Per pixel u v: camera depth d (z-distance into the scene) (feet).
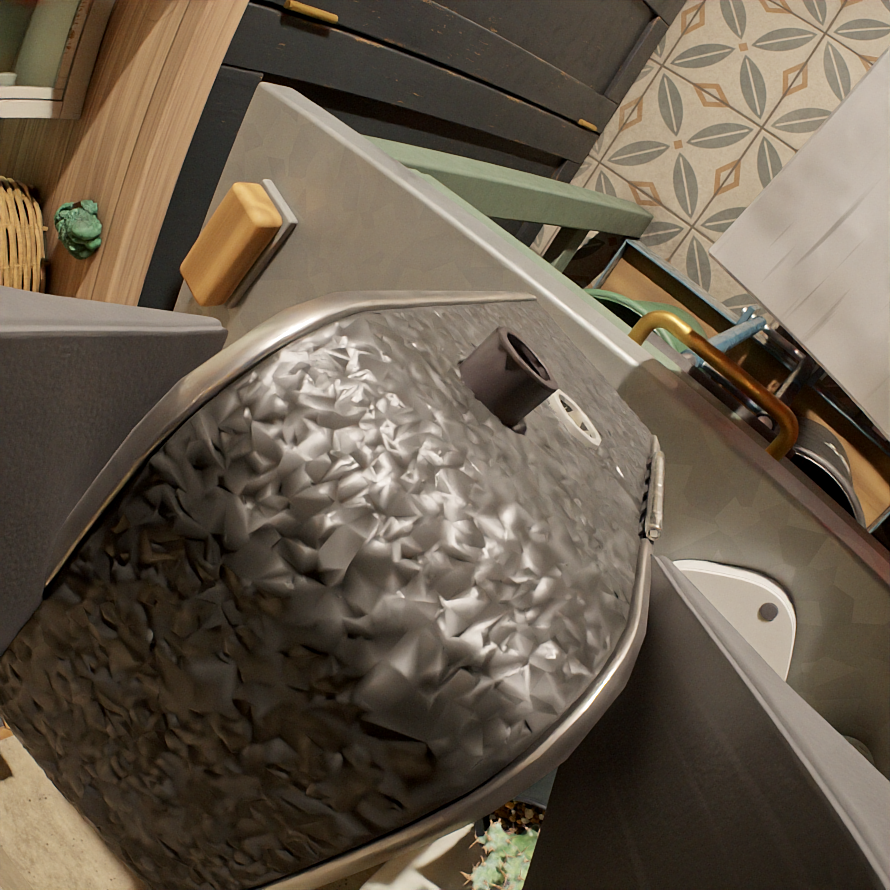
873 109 0.752
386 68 1.995
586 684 0.175
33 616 0.206
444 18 1.994
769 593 1.020
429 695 0.167
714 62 3.193
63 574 0.196
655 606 0.227
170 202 1.778
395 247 1.327
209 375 0.171
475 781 0.167
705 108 3.289
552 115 2.903
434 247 1.278
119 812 0.217
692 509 1.116
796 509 1.018
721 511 1.088
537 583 0.182
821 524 1.004
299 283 1.488
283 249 1.494
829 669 1.032
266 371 0.175
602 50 2.830
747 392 1.256
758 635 1.043
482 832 1.219
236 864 0.203
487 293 0.352
